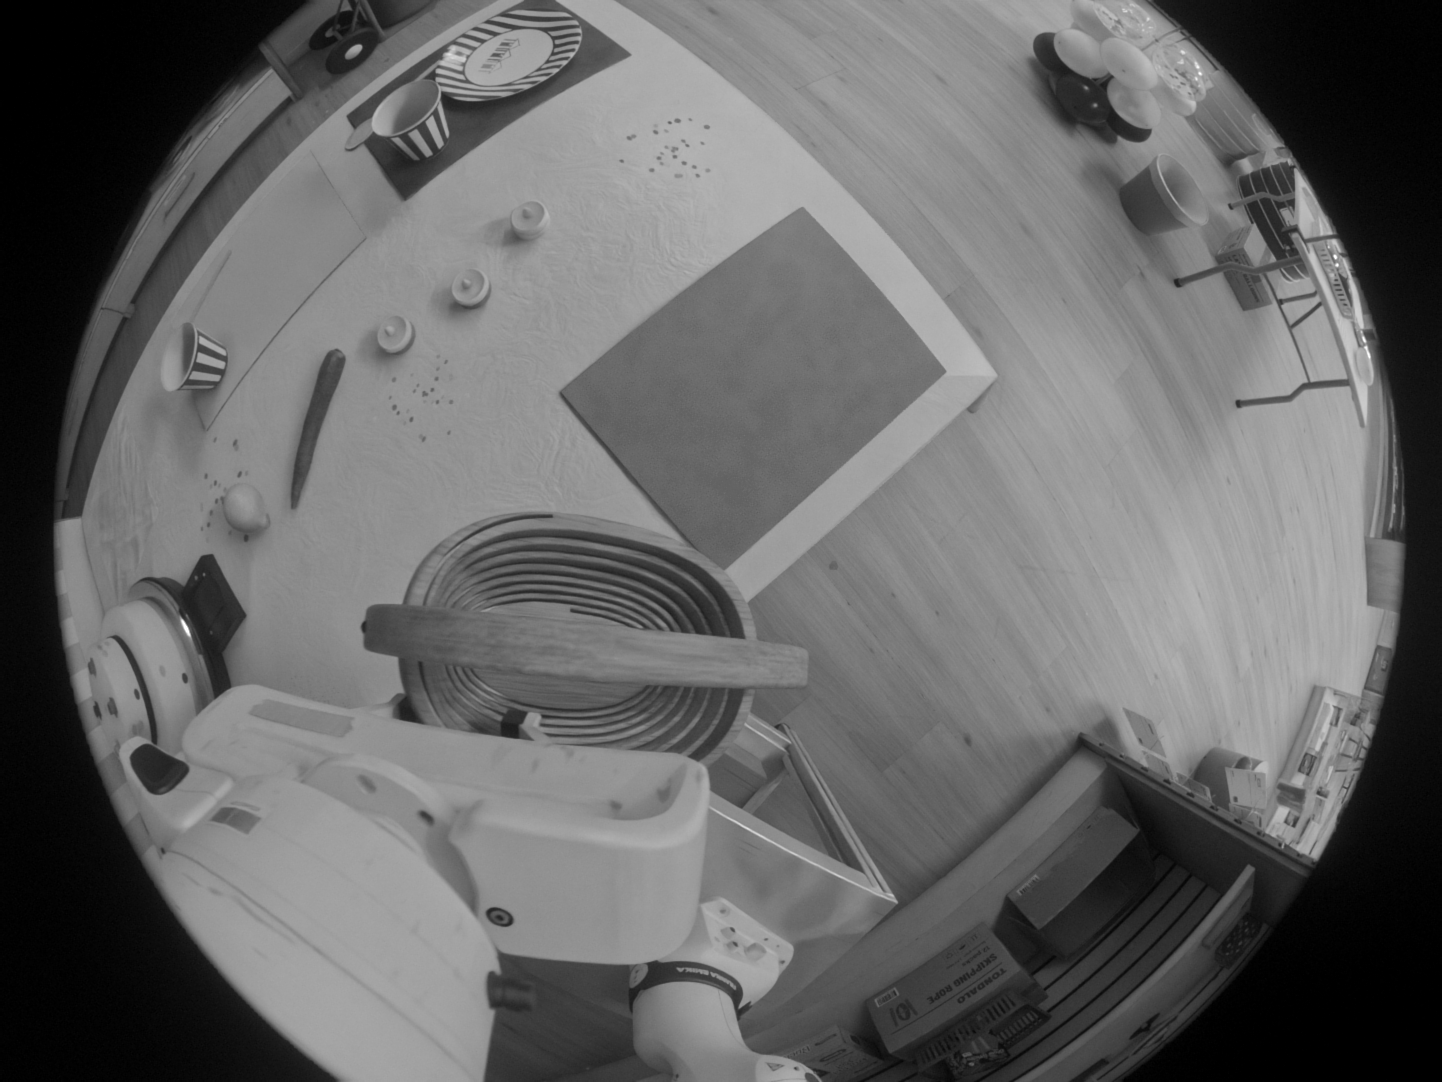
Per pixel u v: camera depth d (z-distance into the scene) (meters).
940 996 1.140
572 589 0.304
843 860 0.799
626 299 0.551
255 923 0.051
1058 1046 0.902
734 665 0.229
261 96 0.873
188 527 0.501
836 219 0.568
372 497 0.533
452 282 0.510
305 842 0.081
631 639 0.205
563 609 0.303
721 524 0.567
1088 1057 0.613
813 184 0.563
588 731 0.295
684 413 0.558
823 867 0.663
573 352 0.548
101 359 0.936
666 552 0.302
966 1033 1.045
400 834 0.137
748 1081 0.313
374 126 0.419
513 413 0.545
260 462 0.513
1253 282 1.340
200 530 0.504
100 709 0.281
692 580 0.318
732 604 0.320
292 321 0.508
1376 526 1.714
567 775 0.182
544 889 0.137
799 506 0.579
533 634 0.192
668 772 0.192
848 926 0.671
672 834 0.146
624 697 0.315
